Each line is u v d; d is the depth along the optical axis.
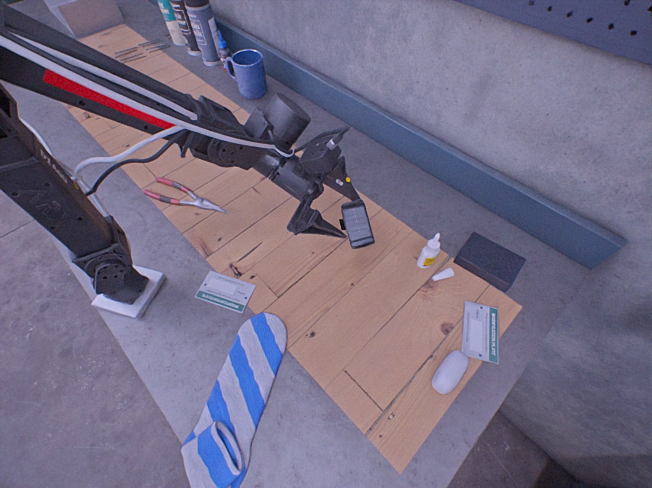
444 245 0.648
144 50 1.081
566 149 0.547
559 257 0.628
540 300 0.581
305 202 0.530
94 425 1.287
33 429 1.285
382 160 0.783
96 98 0.332
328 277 0.612
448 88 0.631
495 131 0.615
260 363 0.522
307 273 0.617
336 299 0.587
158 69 1.017
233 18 1.002
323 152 0.446
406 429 0.475
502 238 0.654
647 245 0.547
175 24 1.046
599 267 0.629
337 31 0.743
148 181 0.756
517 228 0.667
